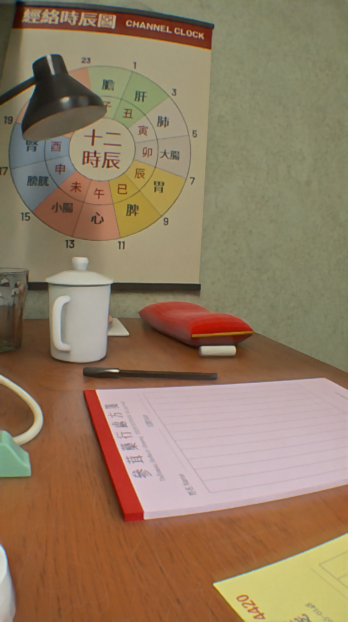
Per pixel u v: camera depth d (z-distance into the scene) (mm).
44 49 709
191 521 244
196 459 312
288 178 946
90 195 807
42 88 574
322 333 1057
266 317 992
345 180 1000
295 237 980
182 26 788
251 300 971
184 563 205
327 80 933
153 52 783
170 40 788
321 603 171
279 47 874
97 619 160
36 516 234
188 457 314
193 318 663
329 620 158
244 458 316
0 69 694
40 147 755
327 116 951
